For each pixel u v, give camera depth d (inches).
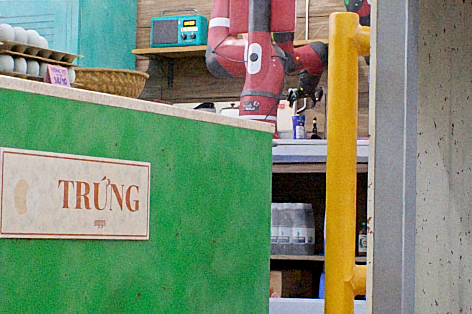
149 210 140.81
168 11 244.54
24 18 241.39
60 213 126.82
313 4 234.88
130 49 249.94
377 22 65.58
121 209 135.76
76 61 235.52
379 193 65.01
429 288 71.58
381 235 64.84
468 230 77.02
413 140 65.42
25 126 122.73
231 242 156.03
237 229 157.30
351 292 142.98
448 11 74.39
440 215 73.10
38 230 123.86
